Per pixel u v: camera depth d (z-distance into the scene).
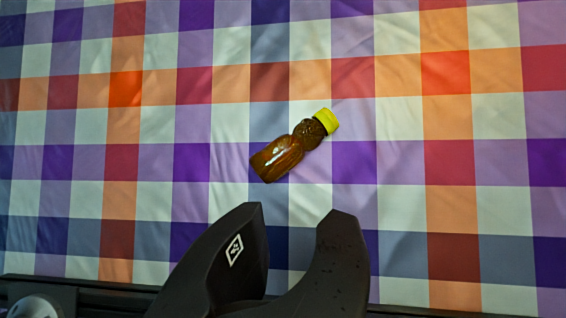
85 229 0.397
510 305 0.301
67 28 0.432
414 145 0.331
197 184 0.374
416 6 0.344
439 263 0.316
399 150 0.333
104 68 0.414
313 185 0.347
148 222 0.381
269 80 0.369
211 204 0.368
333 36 0.359
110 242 0.389
